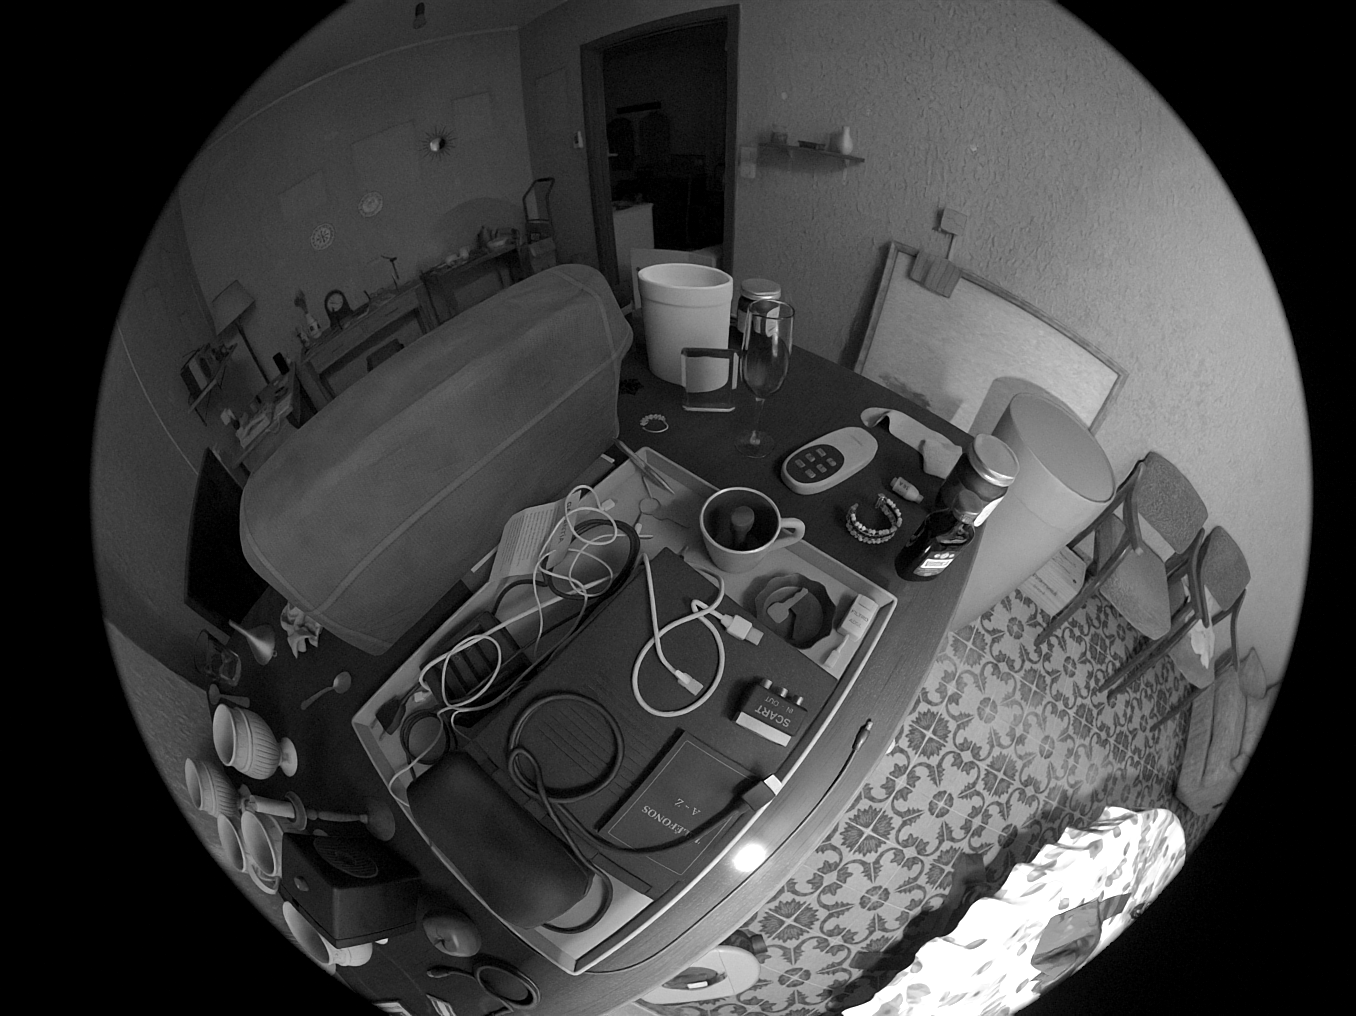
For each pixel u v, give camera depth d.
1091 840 0.231
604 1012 0.108
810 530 0.481
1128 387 0.843
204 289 0.610
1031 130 0.537
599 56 1.222
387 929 0.097
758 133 1.226
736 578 0.427
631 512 0.481
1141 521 1.010
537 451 0.392
